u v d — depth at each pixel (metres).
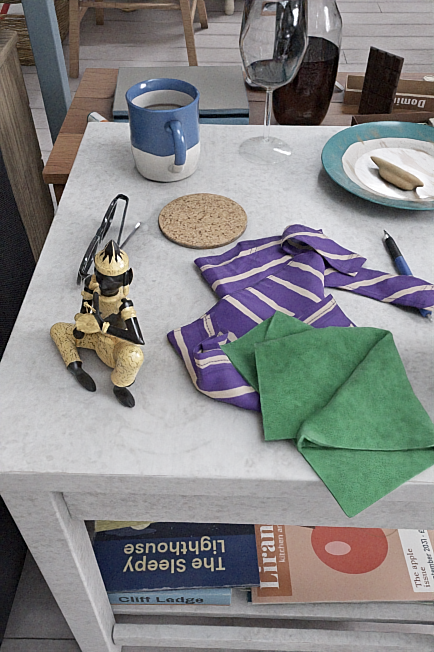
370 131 0.773
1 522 0.807
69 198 0.694
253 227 0.657
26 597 0.941
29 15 1.272
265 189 0.710
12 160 1.270
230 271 0.592
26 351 0.527
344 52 2.457
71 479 0.449
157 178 0.712
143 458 0.451
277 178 0.727
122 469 0.445
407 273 0.589
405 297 0.565
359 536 0.872
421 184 0.684
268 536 0.871
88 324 0.468
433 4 2.845
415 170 0.726
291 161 0.754
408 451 0.454
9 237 0.817
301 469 0.445
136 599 0.803
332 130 0.811
